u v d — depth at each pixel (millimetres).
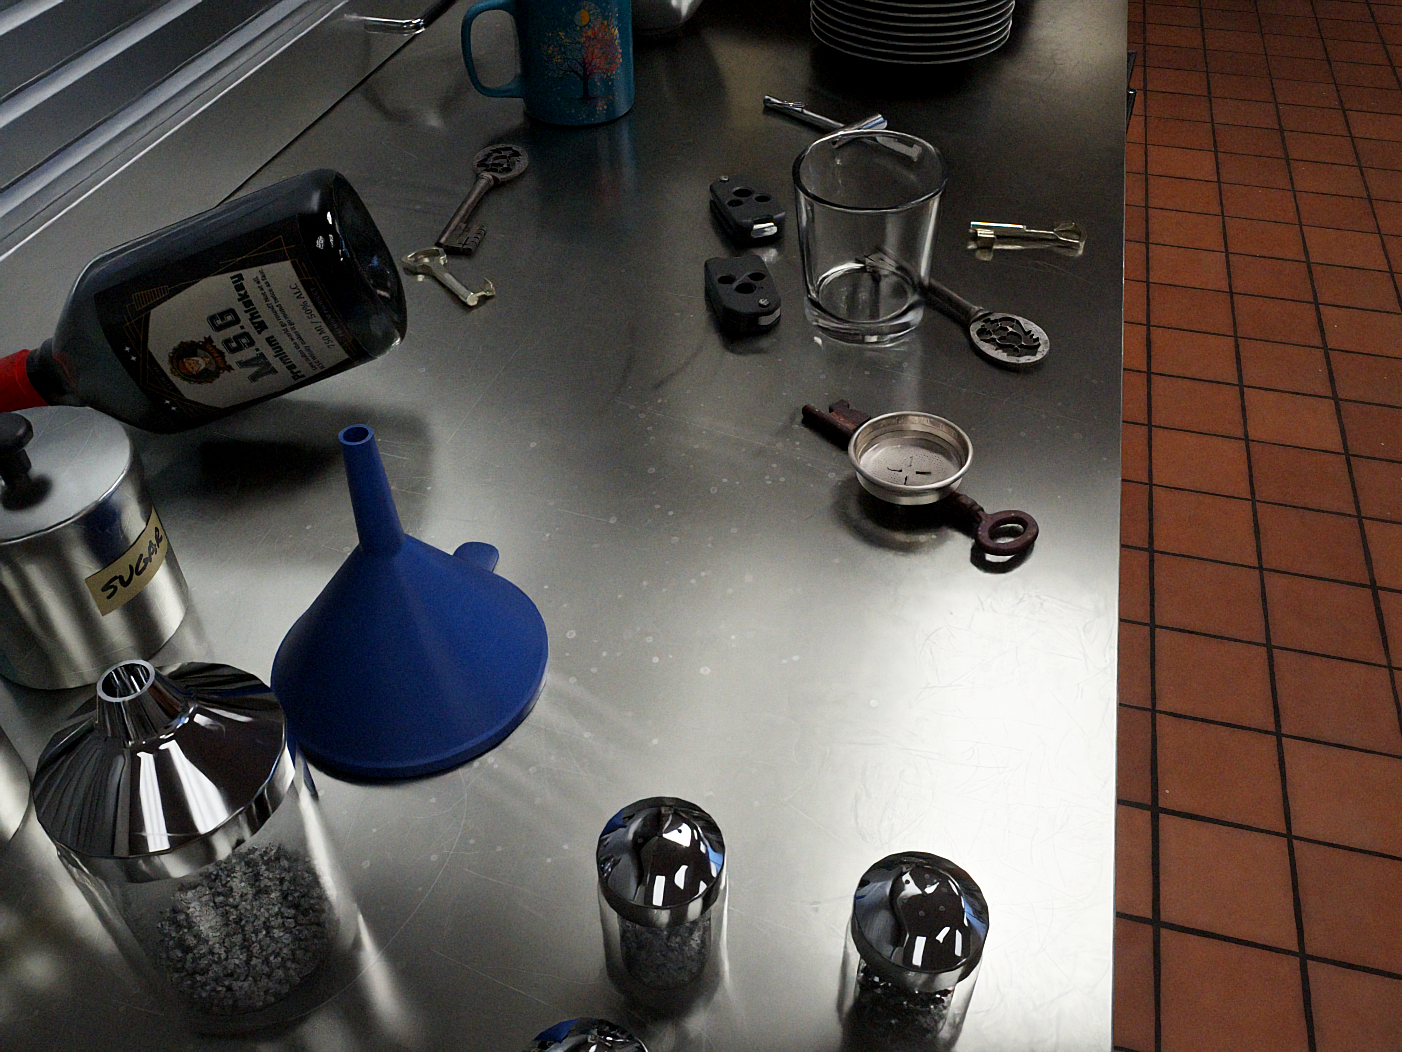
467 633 479
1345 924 1409
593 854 449
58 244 682
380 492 444
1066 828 457
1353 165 2826
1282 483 1988
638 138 892
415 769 471
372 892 437
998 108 929
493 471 612
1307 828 1504
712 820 381
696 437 632
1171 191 2734
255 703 358
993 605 542
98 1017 404
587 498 596
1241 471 2011
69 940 424
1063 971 415
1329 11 3550
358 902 435
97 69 706
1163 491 1974
